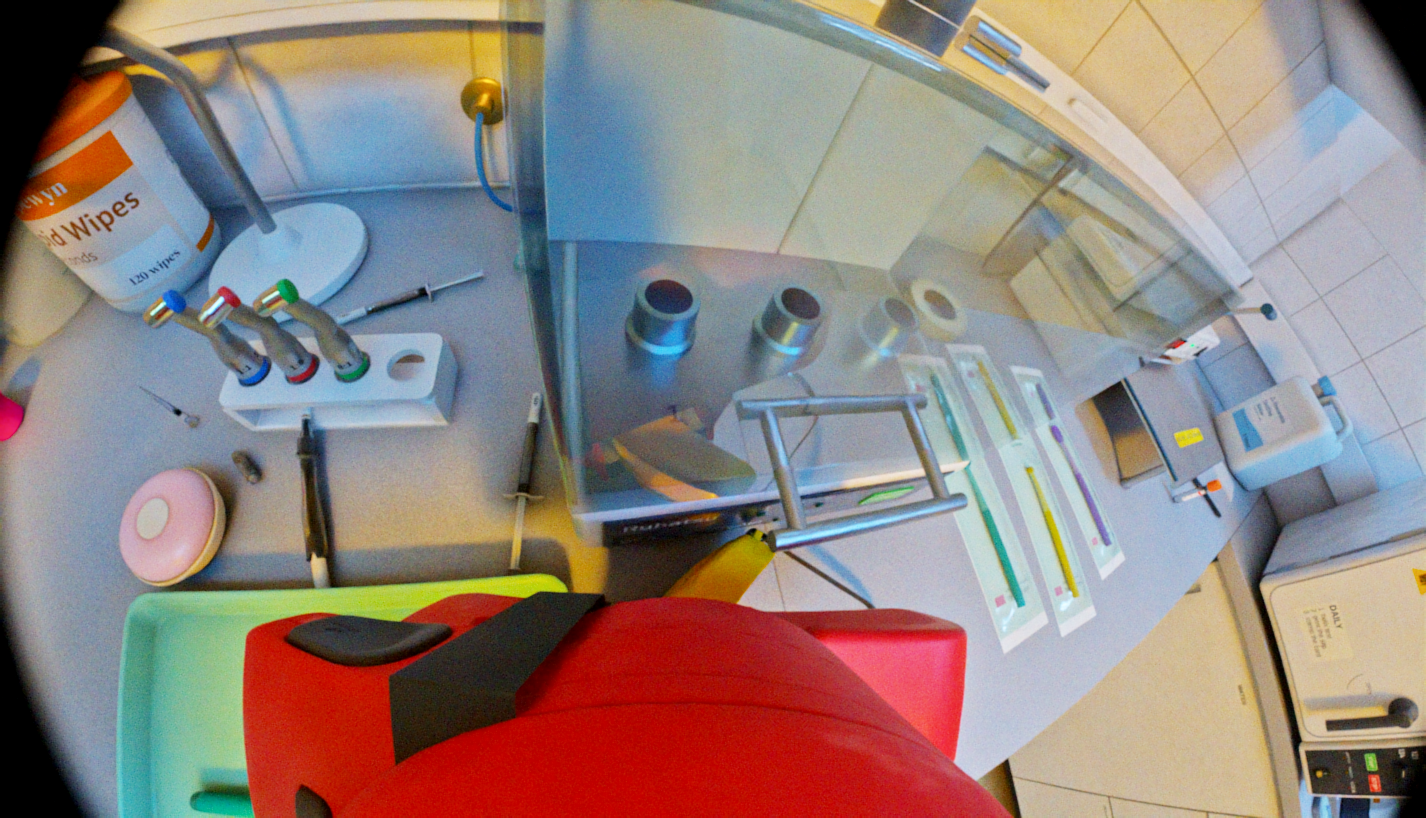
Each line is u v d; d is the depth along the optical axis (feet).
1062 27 0.910
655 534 0.720
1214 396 2.899
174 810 0.309
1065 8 0.849
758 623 0.213
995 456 1.305
